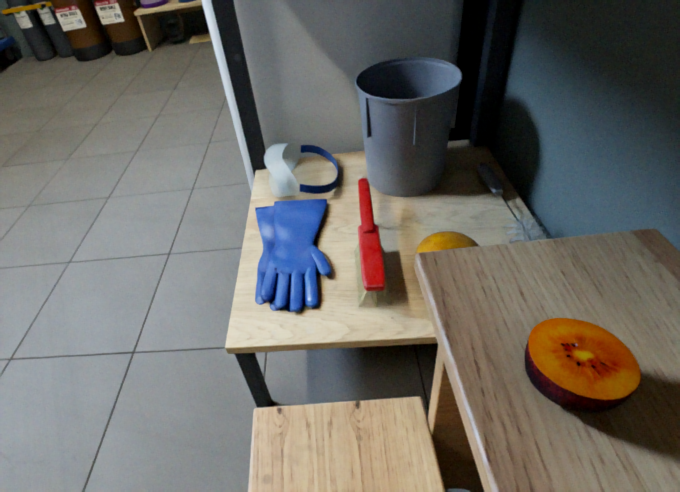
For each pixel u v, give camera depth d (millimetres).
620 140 525
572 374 219
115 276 1106
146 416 793
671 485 201
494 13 760
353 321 631
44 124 2007
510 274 311
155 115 1888
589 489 205
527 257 321
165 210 1304
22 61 2997
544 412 235
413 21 845
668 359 247
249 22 858
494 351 267
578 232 636
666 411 226
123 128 1831
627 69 501
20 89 2492
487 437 230
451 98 715
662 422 222
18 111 2203
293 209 837
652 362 247
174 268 1095
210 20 863
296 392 785
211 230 1193
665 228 465
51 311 1043
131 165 1562
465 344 274
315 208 828
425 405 731
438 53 884
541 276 306
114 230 1264
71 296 1074
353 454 460
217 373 840
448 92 692
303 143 1036
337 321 635
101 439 773
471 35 1019
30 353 952
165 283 1058
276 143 1039
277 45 885
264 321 655
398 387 762
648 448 214
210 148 1571
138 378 859
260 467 465
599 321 272
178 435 756
